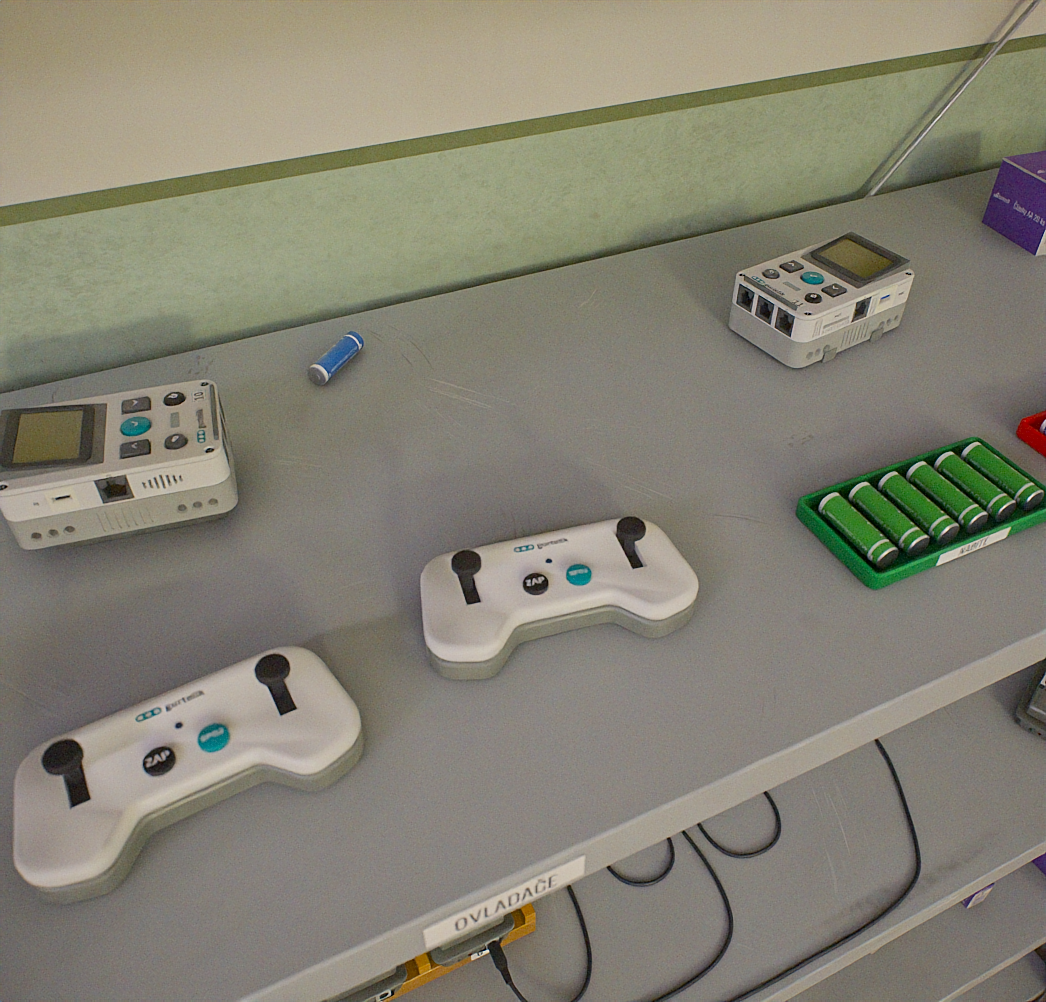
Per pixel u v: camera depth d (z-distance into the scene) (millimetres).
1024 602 471
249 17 557
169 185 594
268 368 627
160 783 365
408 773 396
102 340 636
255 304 670
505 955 687
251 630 455
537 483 539
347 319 675
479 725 414
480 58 633
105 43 533
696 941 695
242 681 402
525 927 688
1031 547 501
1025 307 693
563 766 399
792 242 771
